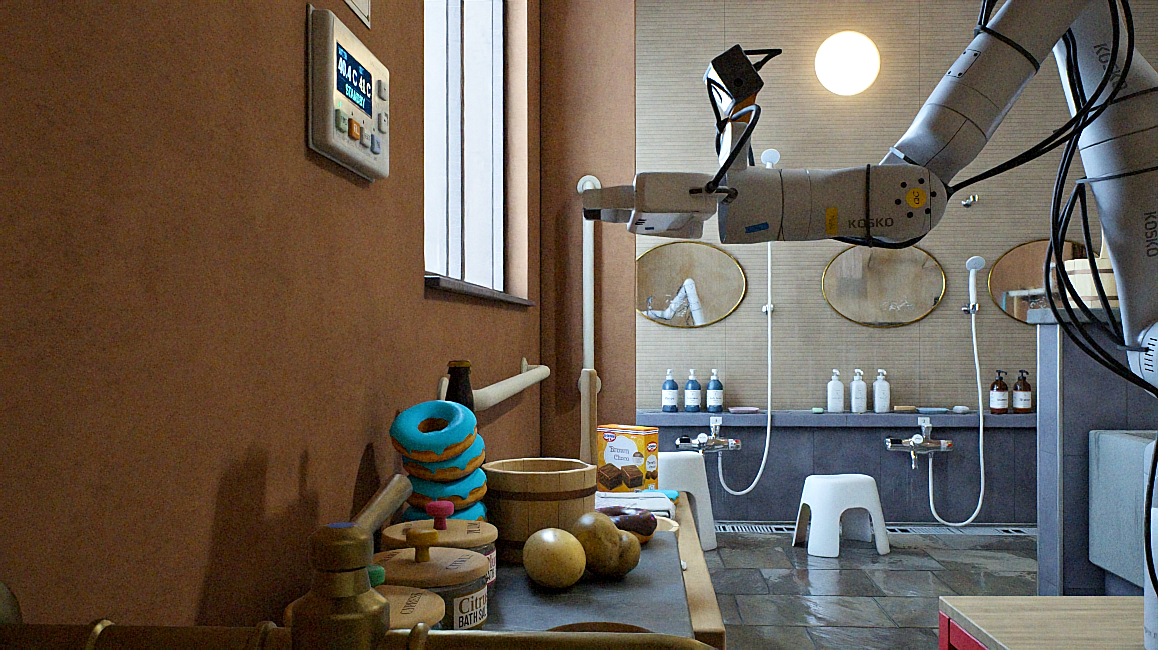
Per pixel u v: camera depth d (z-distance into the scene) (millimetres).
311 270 922
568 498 1154
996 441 4546
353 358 1057
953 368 4704
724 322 4764
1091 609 1118
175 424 651
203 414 693
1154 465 910
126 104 589
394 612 714
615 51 3044
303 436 899
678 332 4776
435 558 881
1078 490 2265
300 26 893
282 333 847
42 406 506
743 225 940
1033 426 4483
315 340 933
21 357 489
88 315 548
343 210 1022
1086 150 980
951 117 937
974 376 4699
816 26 4741
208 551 701
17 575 485
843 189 933
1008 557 3893
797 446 4596
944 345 4707
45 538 508
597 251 3046
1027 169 4686
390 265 1215
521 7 2708
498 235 2671
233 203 745
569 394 3051
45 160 509
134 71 599
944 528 4461
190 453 673
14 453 483
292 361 871
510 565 1141
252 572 780
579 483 1164
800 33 4746
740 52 937
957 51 4705
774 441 4601
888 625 3006
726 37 4765
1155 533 962
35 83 501
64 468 525
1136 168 942
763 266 4754
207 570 699
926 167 982
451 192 2042
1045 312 2298
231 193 741
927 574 3629
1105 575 2258
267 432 812
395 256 1240
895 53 4721
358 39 1002
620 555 1067
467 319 1760
